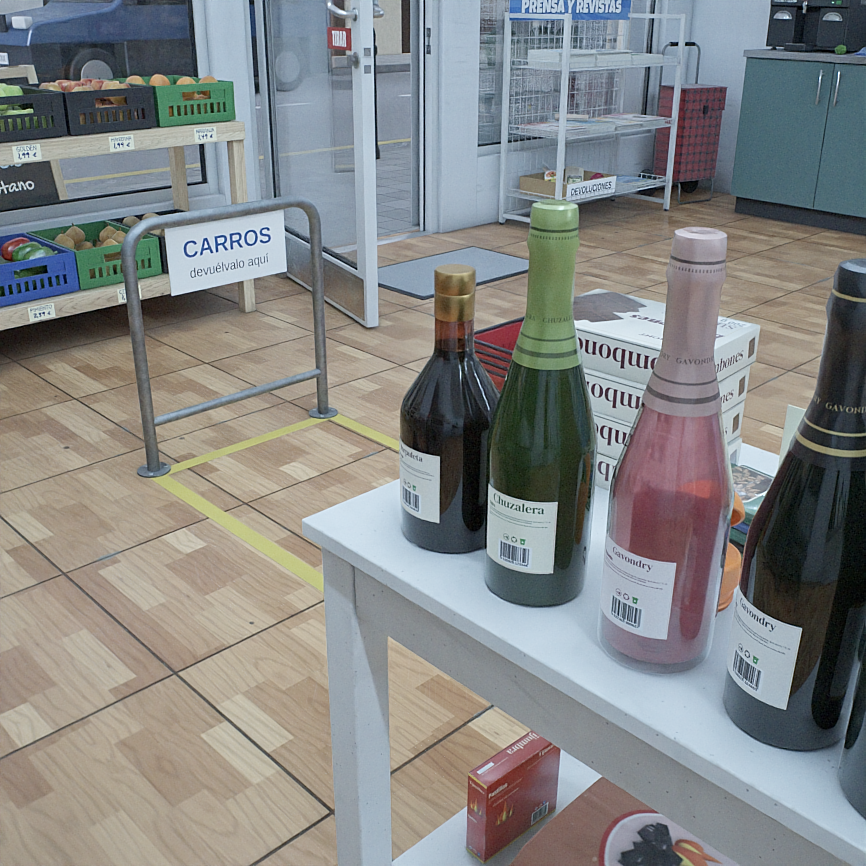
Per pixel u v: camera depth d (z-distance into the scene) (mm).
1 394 2931
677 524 658
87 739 1578
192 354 3268
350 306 3599
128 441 2632
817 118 4980
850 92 4822
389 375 3103
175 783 1493
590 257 4530
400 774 1516
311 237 2595
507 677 785
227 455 2557
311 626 1870
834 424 568
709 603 701
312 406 2865
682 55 5195
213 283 2426
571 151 5485
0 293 3076
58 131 3024
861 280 535
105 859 1358
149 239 3352
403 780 1504
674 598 683
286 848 1381
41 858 1357
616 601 703
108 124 3128
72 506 2296
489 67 4954
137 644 1812
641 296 3949
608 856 1021
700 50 5687
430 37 4577
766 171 5263
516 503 751
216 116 3390
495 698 804
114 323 3566
